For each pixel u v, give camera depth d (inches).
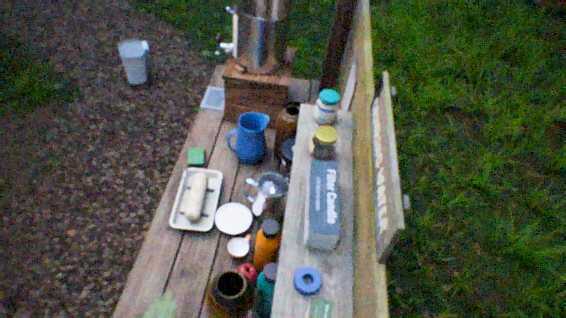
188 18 149.33
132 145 103.00
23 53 124.99
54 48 128.40
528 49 145.31
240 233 51.90
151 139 105.06
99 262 80.50
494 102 124.99
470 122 123.17
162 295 45.69
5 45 126.88
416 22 159.45
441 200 100.47
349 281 31.11
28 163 95.76
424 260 88.14
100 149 101.06
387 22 153.97
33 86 112.78
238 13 54.31
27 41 129.46
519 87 138.65
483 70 137.58
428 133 117.61
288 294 29.91
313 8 160.35
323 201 32.98
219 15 153.16
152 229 51.04
